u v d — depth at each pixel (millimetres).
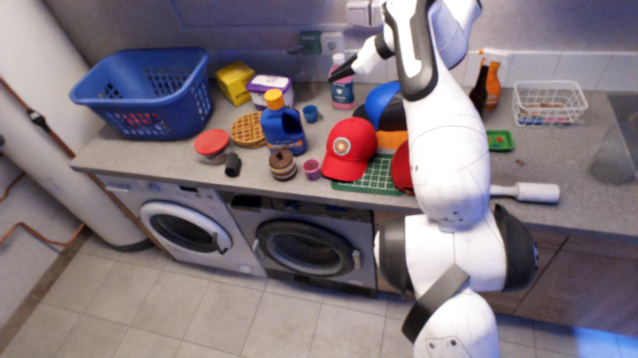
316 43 1409
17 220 1943
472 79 1391
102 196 1835
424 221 509
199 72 1331
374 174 1185
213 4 1445
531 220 998
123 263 2192
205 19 1508
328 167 1192
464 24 646
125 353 1829
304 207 1305
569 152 1133
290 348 1731
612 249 1055
